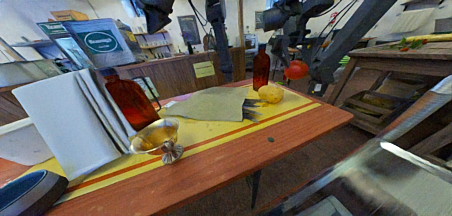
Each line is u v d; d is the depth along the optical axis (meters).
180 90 1.466
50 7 1.889
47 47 2.117
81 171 0.195
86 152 0.203
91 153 0.204
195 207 0.678
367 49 0.843
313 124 0.266
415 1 1.898
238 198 0.694
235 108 0.315
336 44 0.291
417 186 0.145
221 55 0.545
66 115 0.197
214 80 1.568
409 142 0.858
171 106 0.396
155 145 0.216
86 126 0.201
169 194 0.171
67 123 0.197
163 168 0.212
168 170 0.207
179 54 1.629
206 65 1.413
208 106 0.367
